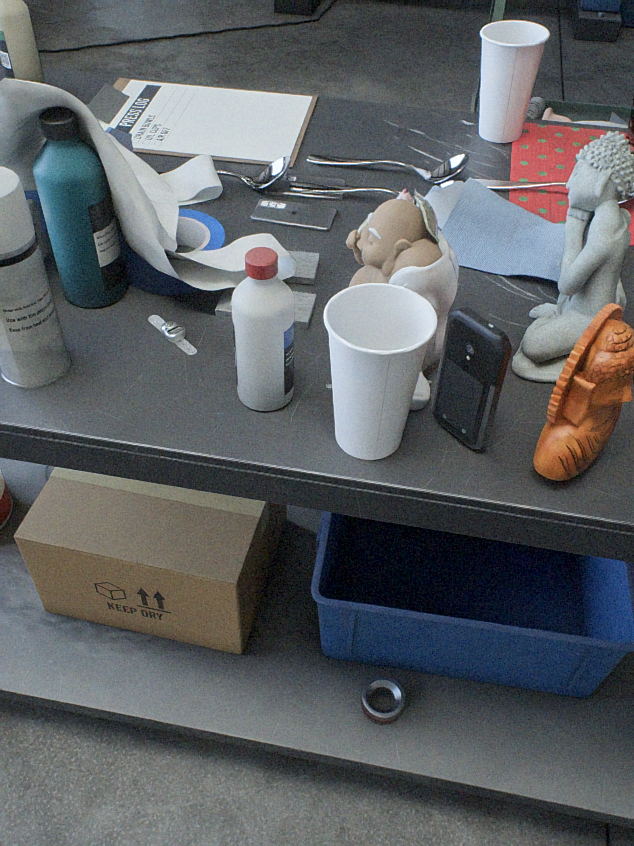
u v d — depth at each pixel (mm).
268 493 726
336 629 1245
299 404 753
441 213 949
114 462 737
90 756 1409
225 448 712
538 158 1101
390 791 1378
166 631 1330
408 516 710
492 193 980
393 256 716
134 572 1218
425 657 1269
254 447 713
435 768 1209
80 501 1275
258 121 1157
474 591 1424
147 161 1076
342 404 666
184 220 911
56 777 1383
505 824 1345
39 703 1313
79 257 801
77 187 749
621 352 610
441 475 695
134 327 828
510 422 742
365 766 1220
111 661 1320
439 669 1293
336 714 1265
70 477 1308
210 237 884
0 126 720
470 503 682
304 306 844
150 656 1328
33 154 829
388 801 1366
